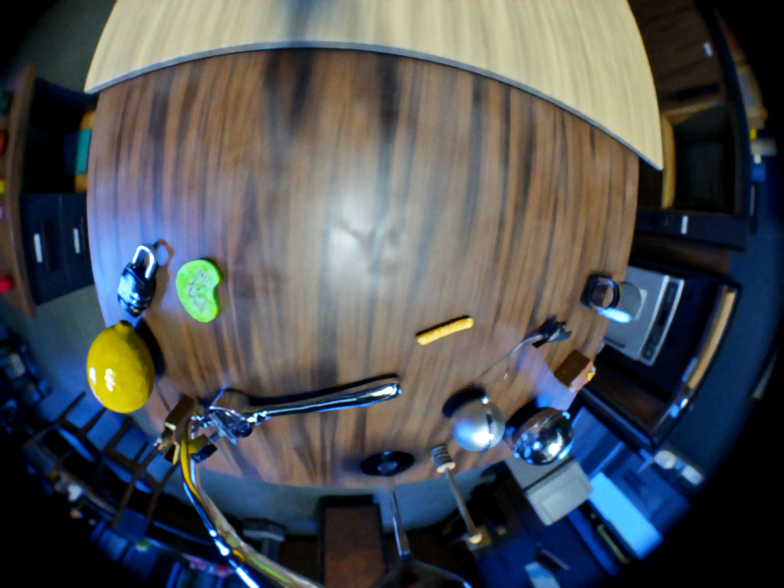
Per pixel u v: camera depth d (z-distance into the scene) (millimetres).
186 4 76
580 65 119
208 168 113
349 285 137
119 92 88
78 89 498
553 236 151
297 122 116
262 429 152
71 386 778
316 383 148
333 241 131
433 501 1497
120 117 93
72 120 460
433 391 163
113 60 73
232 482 1126
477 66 113
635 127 137
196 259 122
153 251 109
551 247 153
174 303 124
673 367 501
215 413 130
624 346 644
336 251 132
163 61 86
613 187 155
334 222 129
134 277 104
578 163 144
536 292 158
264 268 129
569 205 149
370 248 134
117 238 109
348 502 1198
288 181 122
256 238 125
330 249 132
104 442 924
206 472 1080
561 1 104
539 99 130
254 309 132
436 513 1634
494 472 1421
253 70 106
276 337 137
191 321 128
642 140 142
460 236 140
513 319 160
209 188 116
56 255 390
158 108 99
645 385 624
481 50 110
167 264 119
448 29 105
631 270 688
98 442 916
